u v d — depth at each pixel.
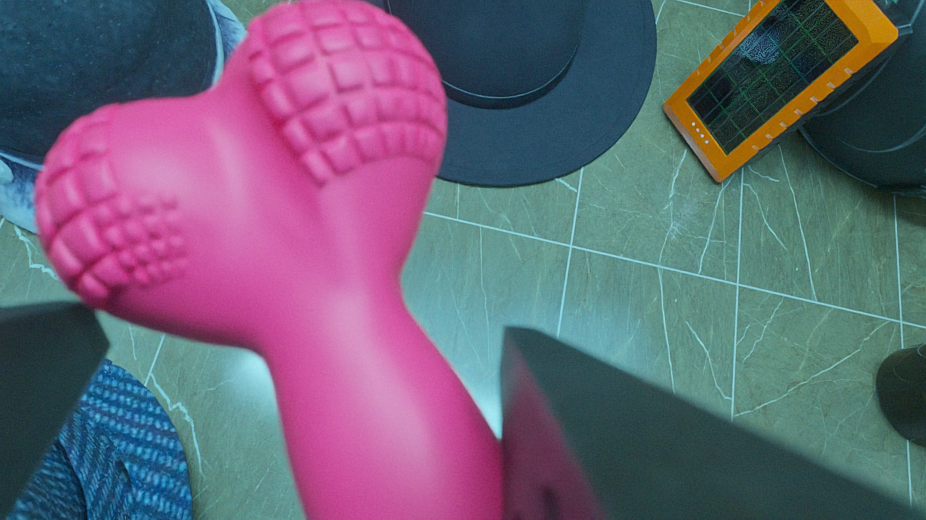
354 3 0.099
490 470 0.091
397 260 0.103
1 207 0.434
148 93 0.375
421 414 0.089
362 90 0.091
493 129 0.502
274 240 0.094
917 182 0.485
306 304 0.093
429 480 0.086
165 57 0.375
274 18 0.094
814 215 0.518
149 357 0.422
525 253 0.478
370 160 0.093
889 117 0.438
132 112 0.095
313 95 0.089
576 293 0.471
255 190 0.095
